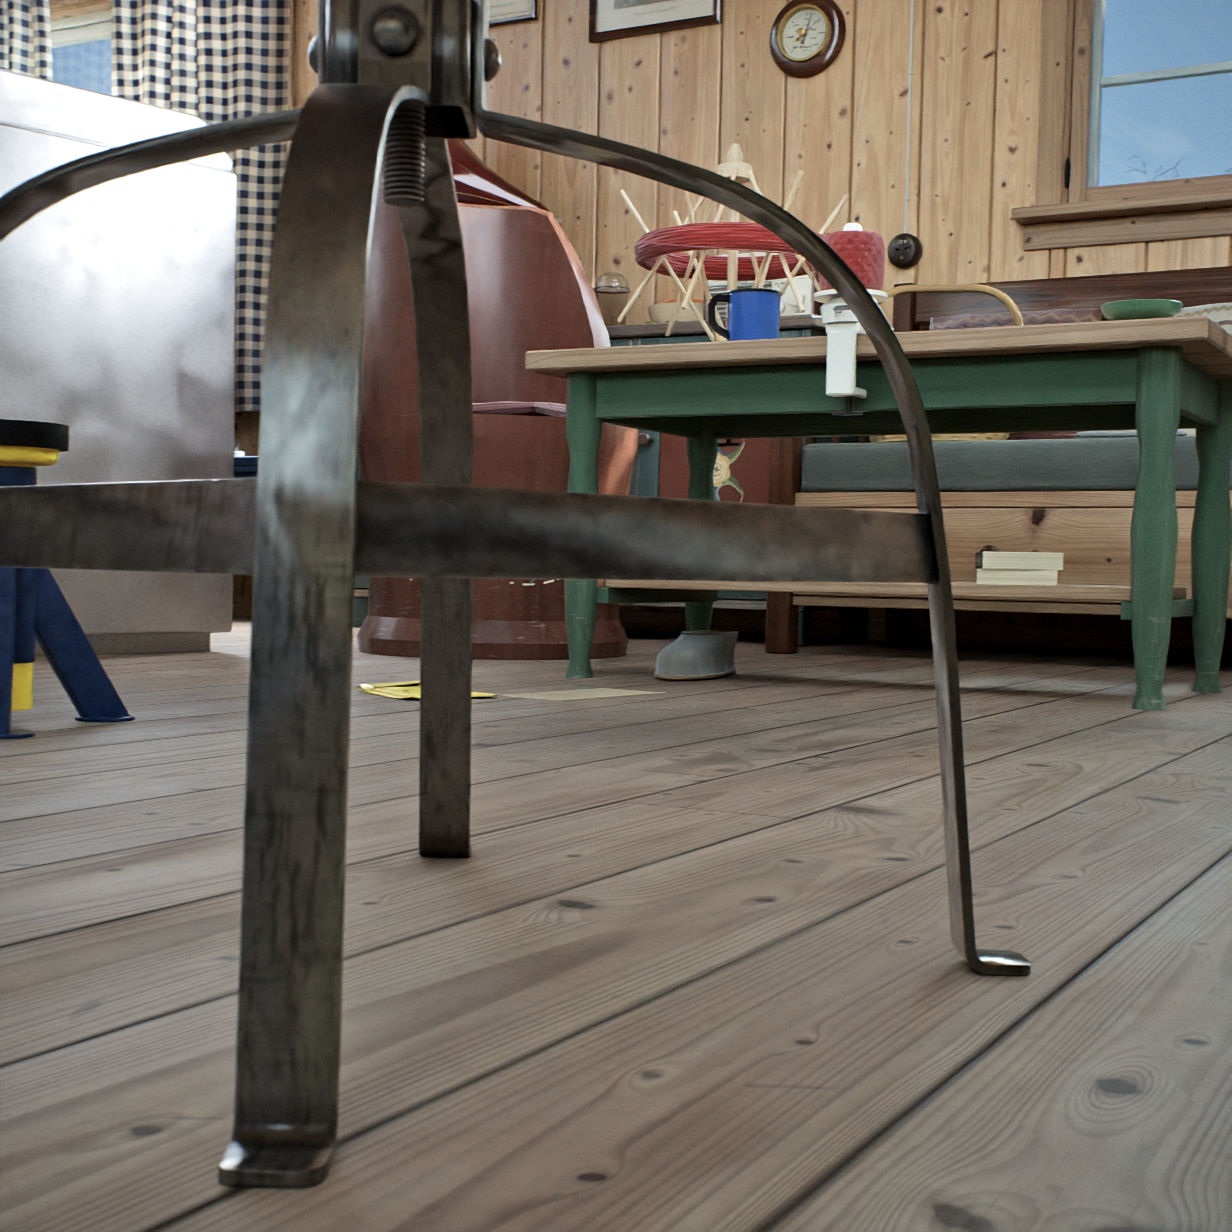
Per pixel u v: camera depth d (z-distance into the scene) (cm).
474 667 285.9
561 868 98.7
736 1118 54.7
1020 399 232.1
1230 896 94.5
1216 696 251.9
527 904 88.1
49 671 256.7
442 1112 54.7
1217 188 384.3
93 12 551.9
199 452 312.6
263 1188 47.9
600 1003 68.5
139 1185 48.0
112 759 147.5
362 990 69.9
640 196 453.3
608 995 69.8
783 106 433.7
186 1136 52.1
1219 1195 49.0
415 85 71.2
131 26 520.9
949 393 236.8
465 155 447.8
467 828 100.7
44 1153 50.5
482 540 55.9
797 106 431.7
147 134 304.5
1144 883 97.9
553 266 355.1
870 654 356.3
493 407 312.6
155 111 305.5
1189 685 275.9
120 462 301.3
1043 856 106.4
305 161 55.5
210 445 314.2
